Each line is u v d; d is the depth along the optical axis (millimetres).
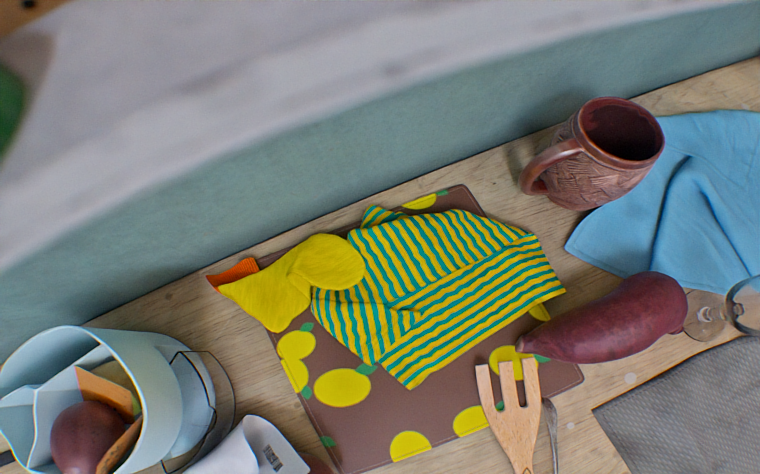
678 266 387
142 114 59
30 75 84
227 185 291
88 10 91
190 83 78
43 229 71
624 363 363
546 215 413
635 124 332
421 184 427
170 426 281
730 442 328
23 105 78
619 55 343
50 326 360
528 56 291
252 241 408
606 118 349
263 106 72
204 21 85
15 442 236
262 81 65
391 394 360
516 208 416
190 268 399
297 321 383
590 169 318
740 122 429
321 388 363
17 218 63
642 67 390
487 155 437
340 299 373
